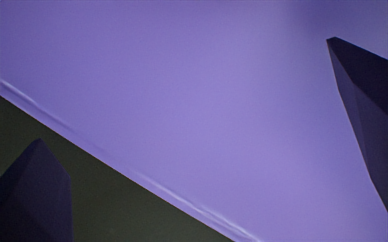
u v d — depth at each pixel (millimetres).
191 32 93
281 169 109
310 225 117
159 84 99
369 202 113
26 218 68
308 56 94
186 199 114
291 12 90
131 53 95
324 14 90
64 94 101
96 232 135
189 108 101
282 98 99
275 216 116
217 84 98
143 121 103
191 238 135
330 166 108
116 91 100
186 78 98
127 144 107
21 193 69
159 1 90
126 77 98
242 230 119
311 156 107
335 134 104
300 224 117
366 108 56
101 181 125
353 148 105
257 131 104
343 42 68
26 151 77
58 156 122
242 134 104
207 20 91
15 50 96
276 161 108
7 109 115
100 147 108
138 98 101
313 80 97
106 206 130
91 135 106
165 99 100
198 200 114
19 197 68
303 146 105
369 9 89
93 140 107
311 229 118
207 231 133
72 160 122
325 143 105
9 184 69
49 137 119
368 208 114
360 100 57
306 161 107
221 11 90
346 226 117
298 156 107
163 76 98
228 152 107
